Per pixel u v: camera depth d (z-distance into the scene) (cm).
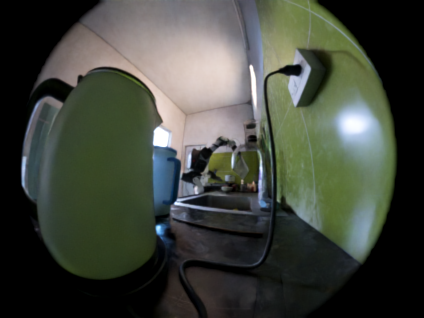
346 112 8.9
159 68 192.4
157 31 113.5
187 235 19.5
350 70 5.0
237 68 192.6
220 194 92.4
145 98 10.5
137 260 6.3
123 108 7.9
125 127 8.0
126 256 5.5
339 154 11.8
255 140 154.2
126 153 7.9
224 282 8.0
